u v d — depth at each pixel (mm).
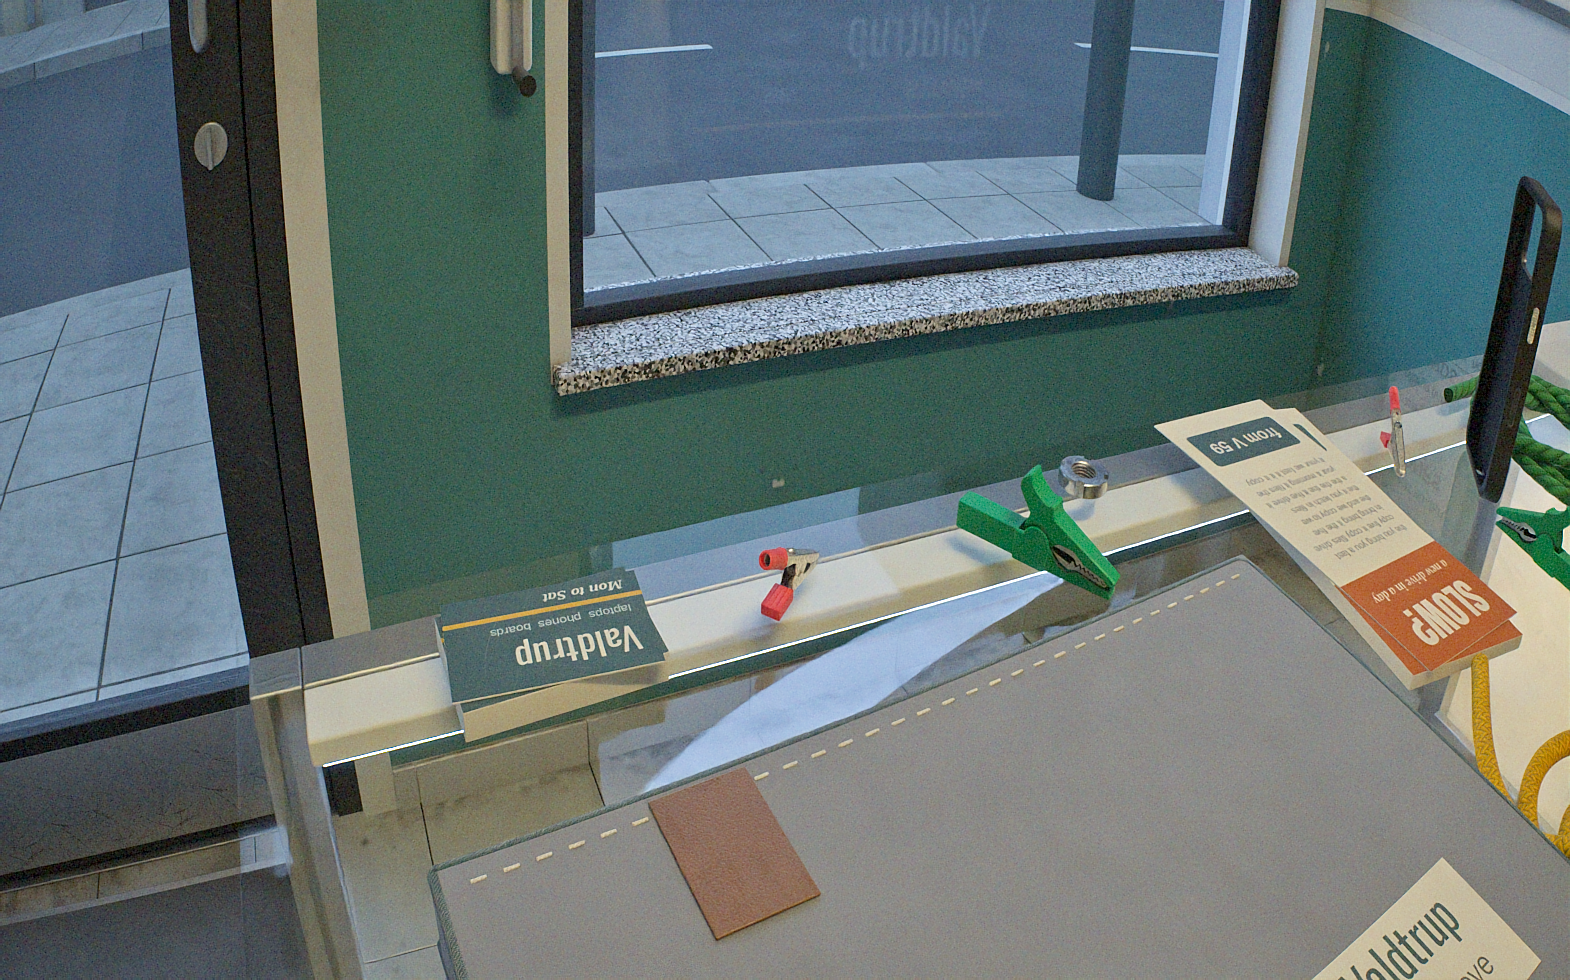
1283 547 543
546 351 1553
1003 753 365
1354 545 535
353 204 1345
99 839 1509
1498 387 619
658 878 316
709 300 1745
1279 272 2132
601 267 3499
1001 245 1985
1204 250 2173
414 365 1470
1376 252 2118
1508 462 581
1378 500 573
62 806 1457
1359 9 1993
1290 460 599
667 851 324
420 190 1380
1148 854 333
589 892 309
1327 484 582
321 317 1382
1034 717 379
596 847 322
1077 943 306
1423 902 315
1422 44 1901
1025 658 403
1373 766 365
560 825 327
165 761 1522
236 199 1284
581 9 1474
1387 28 1977
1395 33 1960
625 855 321
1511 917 309
